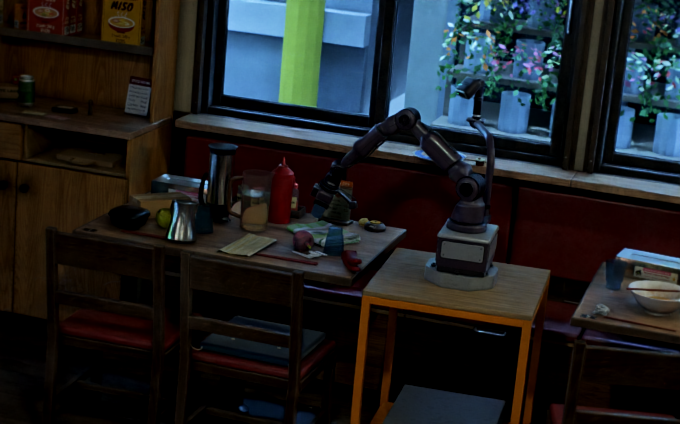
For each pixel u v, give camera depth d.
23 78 6.199
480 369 5.712
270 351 4.995
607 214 5.854
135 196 5.565
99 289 6.132
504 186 5.946
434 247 6.082
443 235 4.971
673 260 5.367
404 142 6.106
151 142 6.156
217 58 6.300
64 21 6.169
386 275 5.076
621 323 4.860
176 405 5.013
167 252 5.230
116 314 5.290
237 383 5.628
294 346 4.830
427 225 6.070
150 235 5.321
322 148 6.001
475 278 4.984
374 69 6.120
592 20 5.760
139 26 6.080
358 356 4.957
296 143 6.027
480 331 5.626
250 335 4.871
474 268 4.977
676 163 5.863
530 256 5.978
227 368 4.975
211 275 4.840
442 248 4.982
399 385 5.820
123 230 5.357
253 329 4.860
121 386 5.850
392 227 5.718
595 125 5.815
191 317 4.918
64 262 4.992
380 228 5.627
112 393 5.309
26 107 6.228
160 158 6.271
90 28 6.336
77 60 6.385
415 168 6.053
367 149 5.108
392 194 6.082
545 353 5.626
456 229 5.002
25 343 6.195
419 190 6.047
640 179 5.854
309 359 5.036
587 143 5.866
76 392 5.752
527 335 4.815
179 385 4.998
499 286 5.069
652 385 4.376
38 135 6.196
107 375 5.944
